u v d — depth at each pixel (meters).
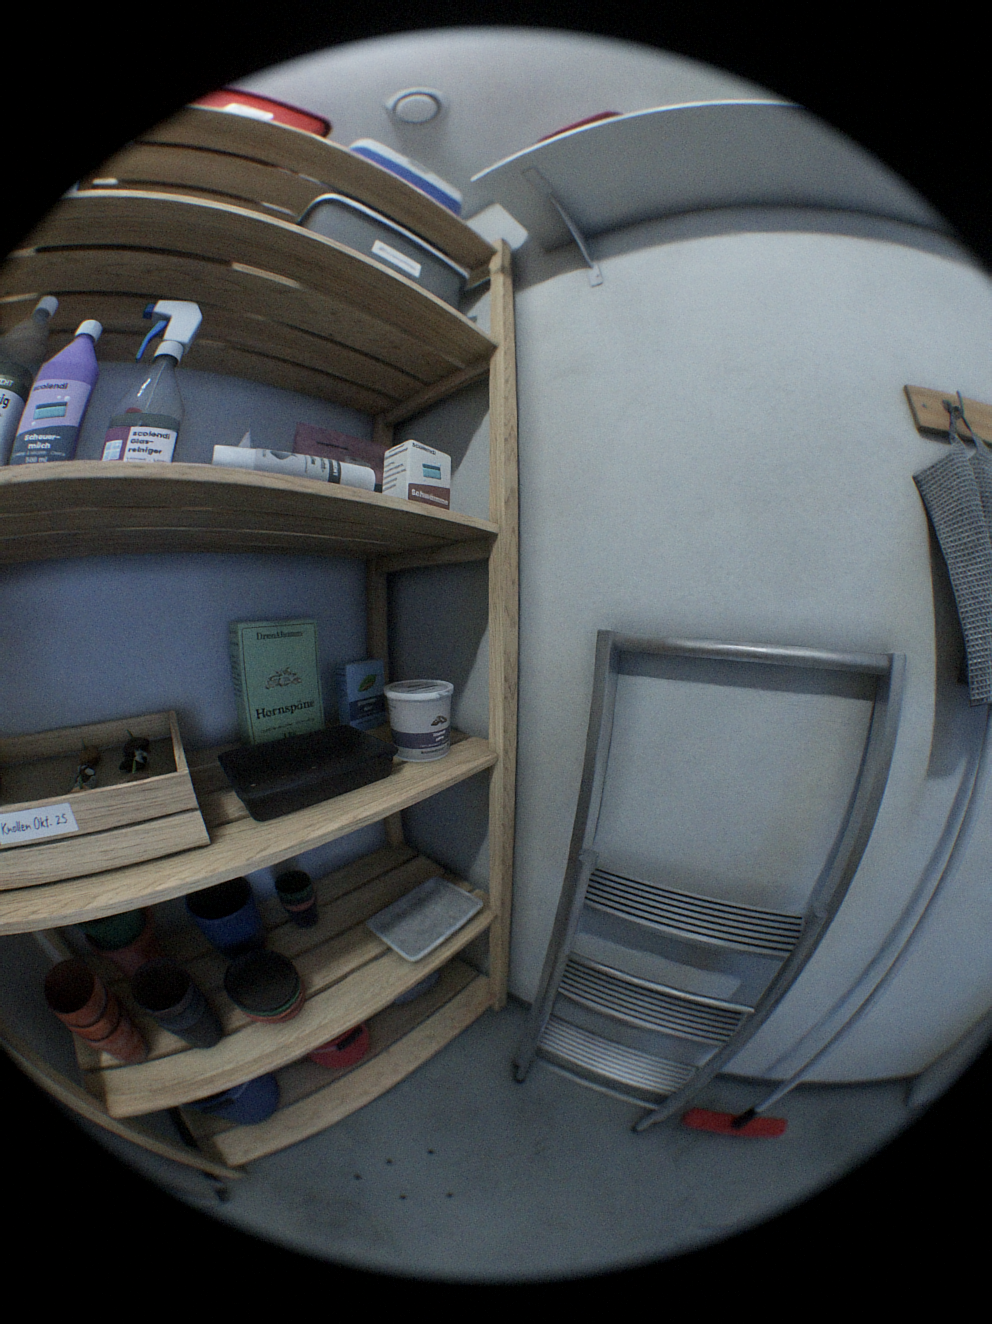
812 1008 0.253
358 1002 0.387
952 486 0.137
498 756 0.594
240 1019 0.274
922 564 0.212
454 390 0.604
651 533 0.455
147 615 0.424
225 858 0.260
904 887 0.205
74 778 0.211
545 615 0.579
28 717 0.228
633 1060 0.376
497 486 0.538
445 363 0.545
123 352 0.224
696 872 0.443
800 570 0.333
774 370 0.288
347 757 0.548
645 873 0.499
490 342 0.483
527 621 0.602
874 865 0.252
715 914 0.363
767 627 0.371
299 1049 0.261
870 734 0.280
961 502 0.129
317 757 0.536
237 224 0.121
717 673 0.419
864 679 0.287
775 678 0.369
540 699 0.602
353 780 0.438
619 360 0.429
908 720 0.241
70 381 0.095
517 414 0.562
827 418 0.261
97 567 0.333
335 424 0.665
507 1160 0.213
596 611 0.523
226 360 0.386
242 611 0.575
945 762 0.192
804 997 0.274
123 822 0.193
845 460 0.261
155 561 0.424
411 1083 0.437
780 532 0.343
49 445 0.105
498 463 0.531
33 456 0.092
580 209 0.302
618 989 0.432
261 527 0.400
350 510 0.379
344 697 0.656
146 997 0.173
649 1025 0.344
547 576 0.569
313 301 0.317
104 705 0.361
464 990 0.717
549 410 0.522
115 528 0.255
